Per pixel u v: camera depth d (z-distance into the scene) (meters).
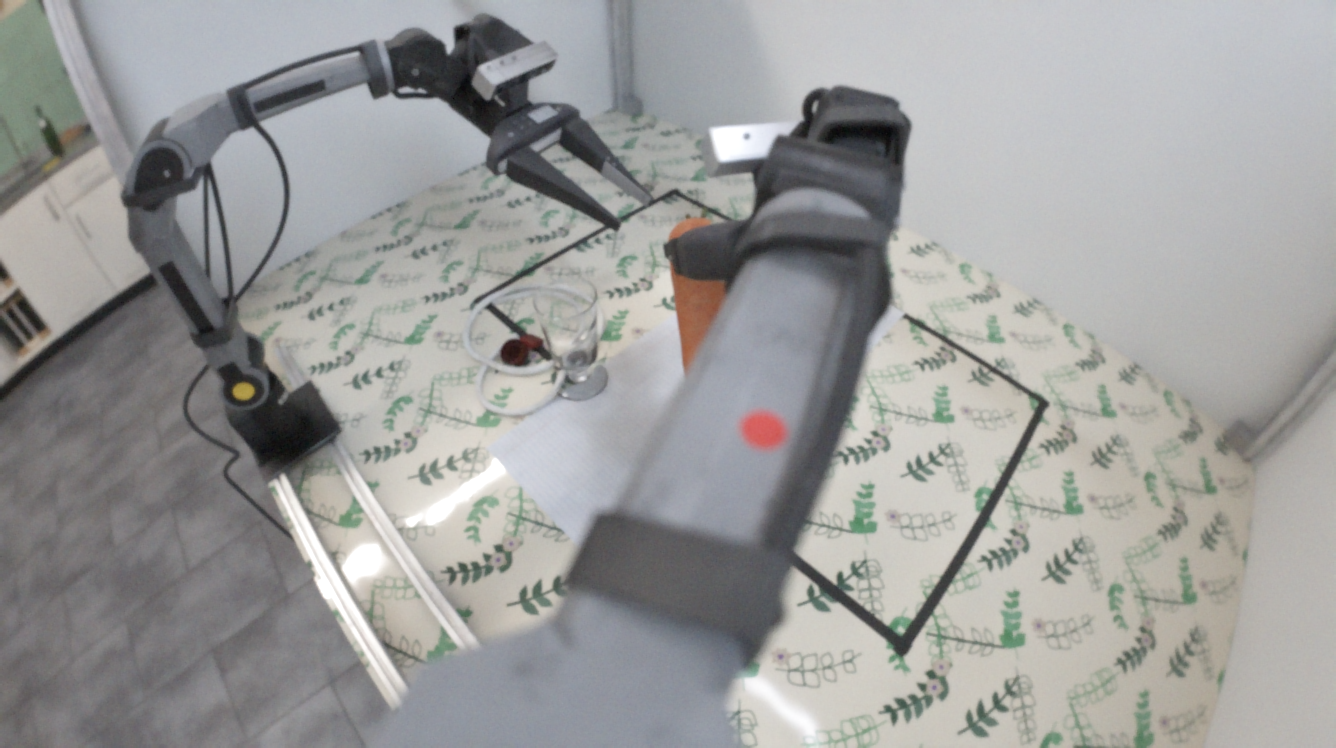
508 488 0.656
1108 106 0.607
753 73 1.054
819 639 0.533
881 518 0.621
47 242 1.686
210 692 1.114
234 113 0.395
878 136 0.251
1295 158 0.409
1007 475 0.650
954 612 0.541
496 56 0.472
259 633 1.241
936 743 0.453
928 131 0.861
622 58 1.251
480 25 0.477
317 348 0.818
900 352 0.794
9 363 1.742
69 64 0.456
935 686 0.491
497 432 0.710
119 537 1.385
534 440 0.701
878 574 0.576
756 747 0.466
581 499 0.646
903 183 0.204
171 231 0.428
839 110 0.249
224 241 0.513
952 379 0.759
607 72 1.293
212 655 1.182
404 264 0.952
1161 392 0.734
